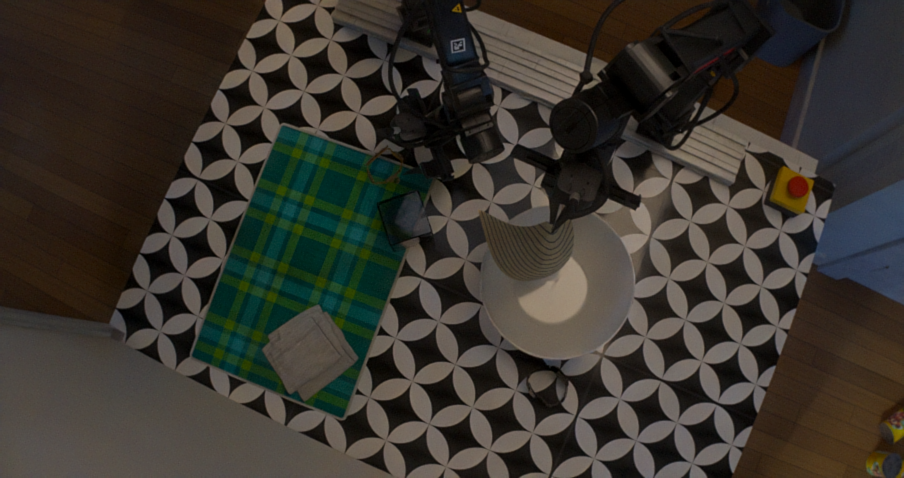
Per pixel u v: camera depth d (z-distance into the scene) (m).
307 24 1.482
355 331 1.393
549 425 1.369
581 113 0.843
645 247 1.413
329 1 1.489
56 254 2.177
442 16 1.073
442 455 1.363
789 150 1.441
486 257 1.313
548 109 1.452
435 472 1.359
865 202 1.579
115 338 1.379
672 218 1.421
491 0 2.275
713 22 0.923
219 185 1.437
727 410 1.369
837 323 2.127
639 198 0.968
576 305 1.390
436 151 1.329
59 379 0.886
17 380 0.776
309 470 1.094
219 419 1.152
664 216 1.421
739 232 1.416
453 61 1.125
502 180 1.433
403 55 1.470
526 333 1.352
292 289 1.405
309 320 1.376
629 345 1.388
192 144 1.449
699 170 1.421
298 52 1.473
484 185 1.432
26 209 2.198
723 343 1.387
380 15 1.451
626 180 1.431
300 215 1.424
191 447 0.904
